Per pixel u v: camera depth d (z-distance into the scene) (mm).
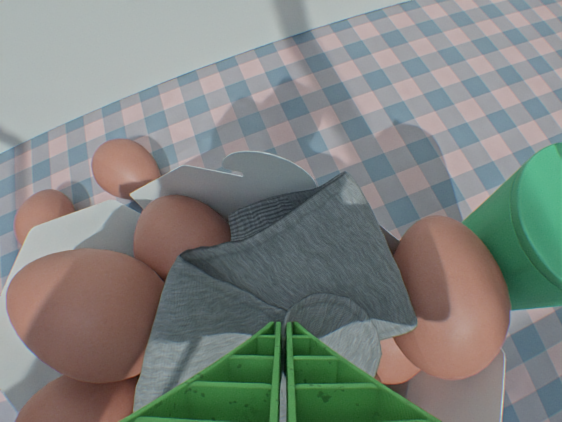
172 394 74
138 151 321
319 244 143
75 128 402
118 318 126
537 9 402
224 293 136
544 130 338
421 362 144
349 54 397
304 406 79
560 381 255
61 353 121
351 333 138
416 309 140
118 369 129
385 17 415
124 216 251
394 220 321
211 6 341
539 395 253
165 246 168
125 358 128
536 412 249
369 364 141
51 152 393
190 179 182
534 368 262
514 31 390
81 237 220
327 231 143
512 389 258
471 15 405
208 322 131
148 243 172
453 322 131
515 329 275
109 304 126
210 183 180
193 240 170
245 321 138
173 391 75
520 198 132
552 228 127
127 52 353
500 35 389
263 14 373
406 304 136
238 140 370
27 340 124
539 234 126
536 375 259
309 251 143
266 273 143
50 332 120
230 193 185
